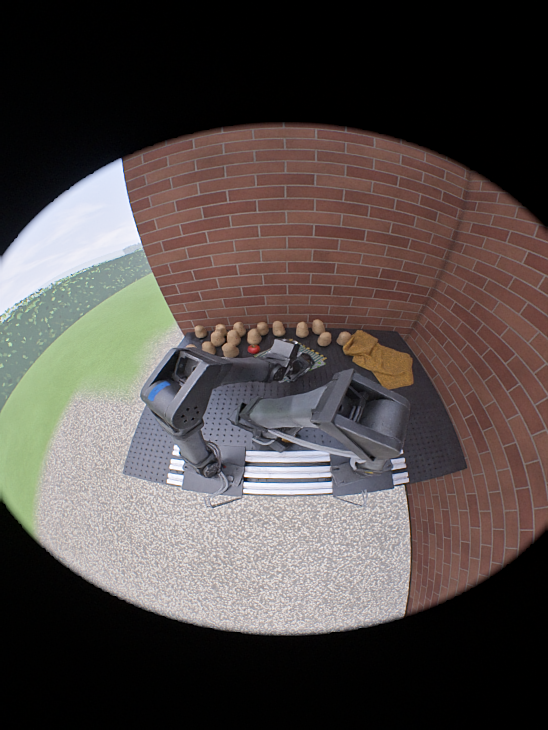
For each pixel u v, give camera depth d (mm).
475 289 529
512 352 421
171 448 565
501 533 213
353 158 225
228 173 308
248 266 763
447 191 258
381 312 1011
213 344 905
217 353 905
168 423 222
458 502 551
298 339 970
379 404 214
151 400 220
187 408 230
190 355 244
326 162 264
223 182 349
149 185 273
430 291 828
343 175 320
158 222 472
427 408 660
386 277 793
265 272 799
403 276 772
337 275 810
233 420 443
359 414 220
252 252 695
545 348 270
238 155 223
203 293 886
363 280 825
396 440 177
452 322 742
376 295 905
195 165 237
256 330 880
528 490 228
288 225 573
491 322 499
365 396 234
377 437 174
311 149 202
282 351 484
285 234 615
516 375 409
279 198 447
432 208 378
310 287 882
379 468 322
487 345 546
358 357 866
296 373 587
